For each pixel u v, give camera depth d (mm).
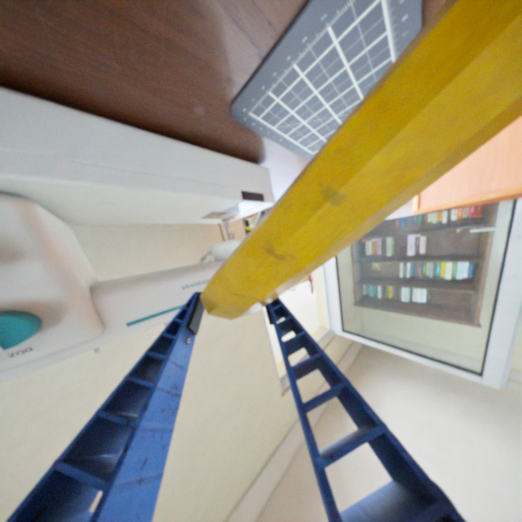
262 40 103
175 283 209
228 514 720
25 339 118
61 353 148
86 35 90
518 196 454
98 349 192
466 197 440
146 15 86
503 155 363
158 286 197
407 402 1132
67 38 90
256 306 65
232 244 271
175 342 63
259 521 729
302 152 240
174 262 516
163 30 93
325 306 1447
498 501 695
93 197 153
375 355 1594
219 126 170
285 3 89
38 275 130
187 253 542
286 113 163
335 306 1333
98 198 157
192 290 225
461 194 449
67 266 144
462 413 1024
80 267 170
